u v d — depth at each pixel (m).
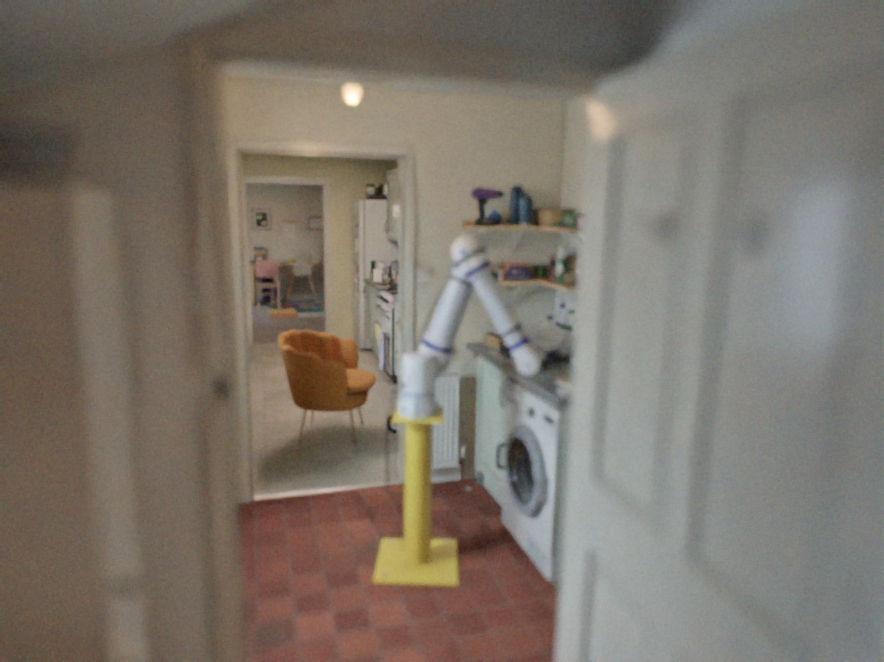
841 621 0.871
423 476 2.970
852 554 0.850
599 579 1.581
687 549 1.212
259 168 7.589
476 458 3.909
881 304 0.798
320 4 1.314
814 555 0.924
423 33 1.384
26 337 0.969
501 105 3.709
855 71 0.828
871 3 0.801
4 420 0.981
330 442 4.693
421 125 3.597
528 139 3.796
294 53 1.306
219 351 1.369
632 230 1.383
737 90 1.042
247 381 3.590
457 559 3.139
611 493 1.499
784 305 0.962
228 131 3.314
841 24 0.844
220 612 1.480
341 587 2.890
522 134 3.779
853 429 0.844
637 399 1.382
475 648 2.500
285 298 11.822
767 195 0.990
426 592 2.863
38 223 0.945
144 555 1.420
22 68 1.077
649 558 1.344
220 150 1.348
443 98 3.604
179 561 1.445
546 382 3.036
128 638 1.212
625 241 1.413
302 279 12.047
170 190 1.297
